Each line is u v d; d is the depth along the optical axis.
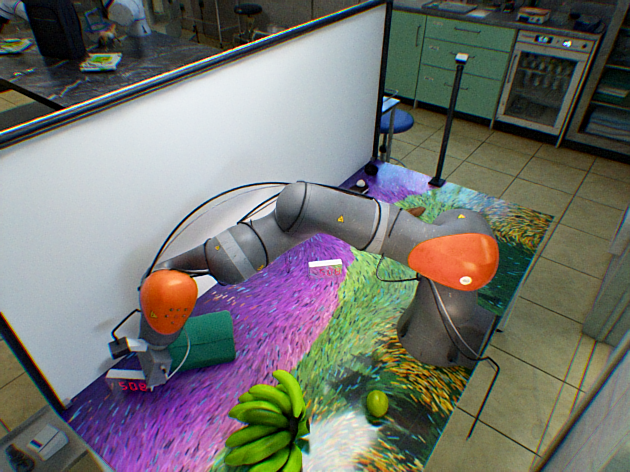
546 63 3.791
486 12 3.770
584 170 3.522
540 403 1.980
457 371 1.281
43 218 0.965
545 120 3.905
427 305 1.232
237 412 1.094
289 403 1.096
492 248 1.064
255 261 1.089
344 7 4.975
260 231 1.114
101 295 1.171
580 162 3.619
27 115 3.828
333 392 1.231
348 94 1.811
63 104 2.575
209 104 1.227
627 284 2.013
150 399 1.218
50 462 1.661
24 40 3.506
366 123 2.038
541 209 3.117
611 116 3.568
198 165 1.279
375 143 2.175
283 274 1.595
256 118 1.408
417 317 1.279
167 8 5.334
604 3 3.562
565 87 3.845
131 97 1.005
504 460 1.790
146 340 1.106
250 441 1.061
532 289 2.521
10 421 1.928
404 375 1.272
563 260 2.707
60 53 3.173
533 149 3.792
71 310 1.112
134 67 3.063
